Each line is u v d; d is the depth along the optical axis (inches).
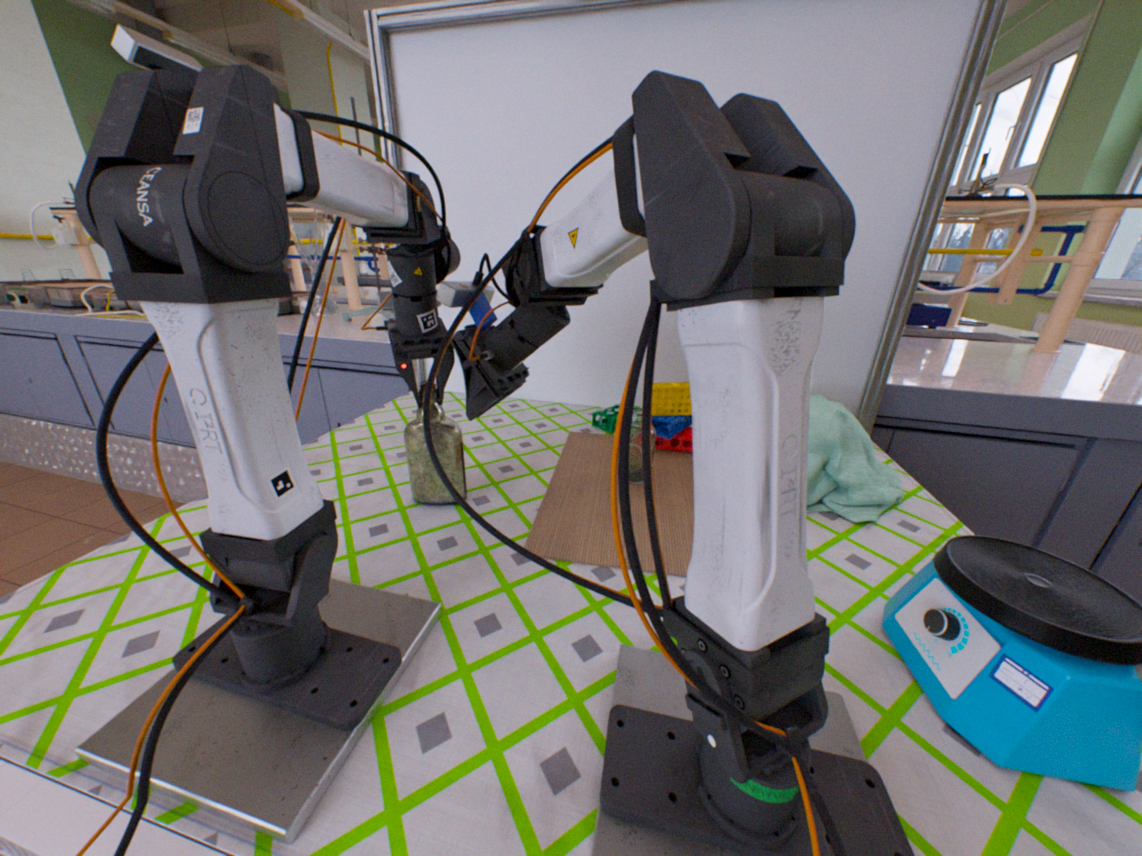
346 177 14.44
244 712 13.29
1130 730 11.68
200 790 11.35
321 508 14.06
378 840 10.91
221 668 14.26
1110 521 38.11
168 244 9.69
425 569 20.32
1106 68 124.15
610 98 33.41
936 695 14.34
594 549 21.73
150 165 9.72
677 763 11.86
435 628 17.12
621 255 13.00
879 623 17.83
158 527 22.94
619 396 42.16
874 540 23.18
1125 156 122.76
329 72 175.40
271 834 10.79
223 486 11.96
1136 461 36.02
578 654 16.14
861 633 17.33
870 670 15.76
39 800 11.64
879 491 25.24
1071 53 147.09
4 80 95.00
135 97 9.85
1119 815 11.73
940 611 14.65
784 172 8.68
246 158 9.97
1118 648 11.45
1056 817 11.66
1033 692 12.21
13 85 96.31
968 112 27.85
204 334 10.37
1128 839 11.24
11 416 82.72
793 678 9.59
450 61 35.22
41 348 72.31
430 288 20.70
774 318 7.96
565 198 36.83
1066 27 139.89
